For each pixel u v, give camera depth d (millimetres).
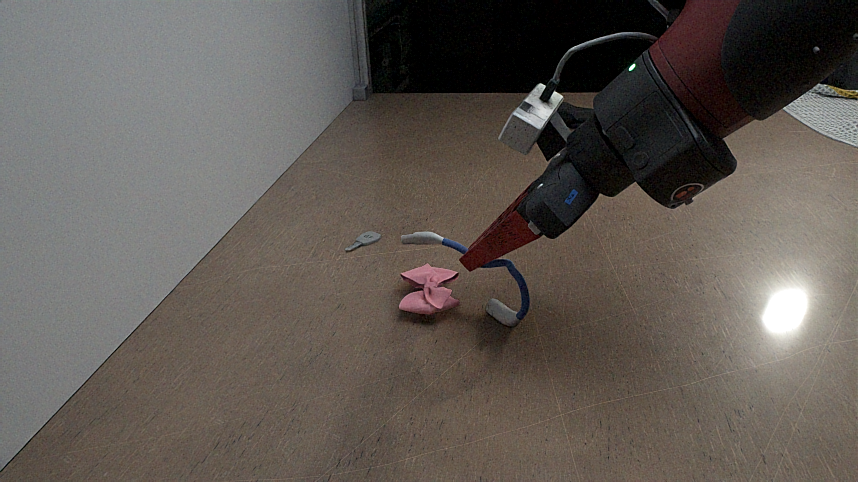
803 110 1112
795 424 448
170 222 639
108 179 541
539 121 453
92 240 523
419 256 692
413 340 555
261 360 537
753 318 564
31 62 453
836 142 966
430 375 511
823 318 560
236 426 468
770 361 510
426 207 809
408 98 1303
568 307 591
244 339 566
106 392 508
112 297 552
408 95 1326
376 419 469
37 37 458
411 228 755
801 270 635
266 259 700
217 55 726
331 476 422
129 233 573
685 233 716
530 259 676
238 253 715
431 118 1167
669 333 549
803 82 385
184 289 648
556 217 454
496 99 1269
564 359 523
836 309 572
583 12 6181
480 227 751
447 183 879
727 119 408
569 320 573
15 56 439
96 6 520
